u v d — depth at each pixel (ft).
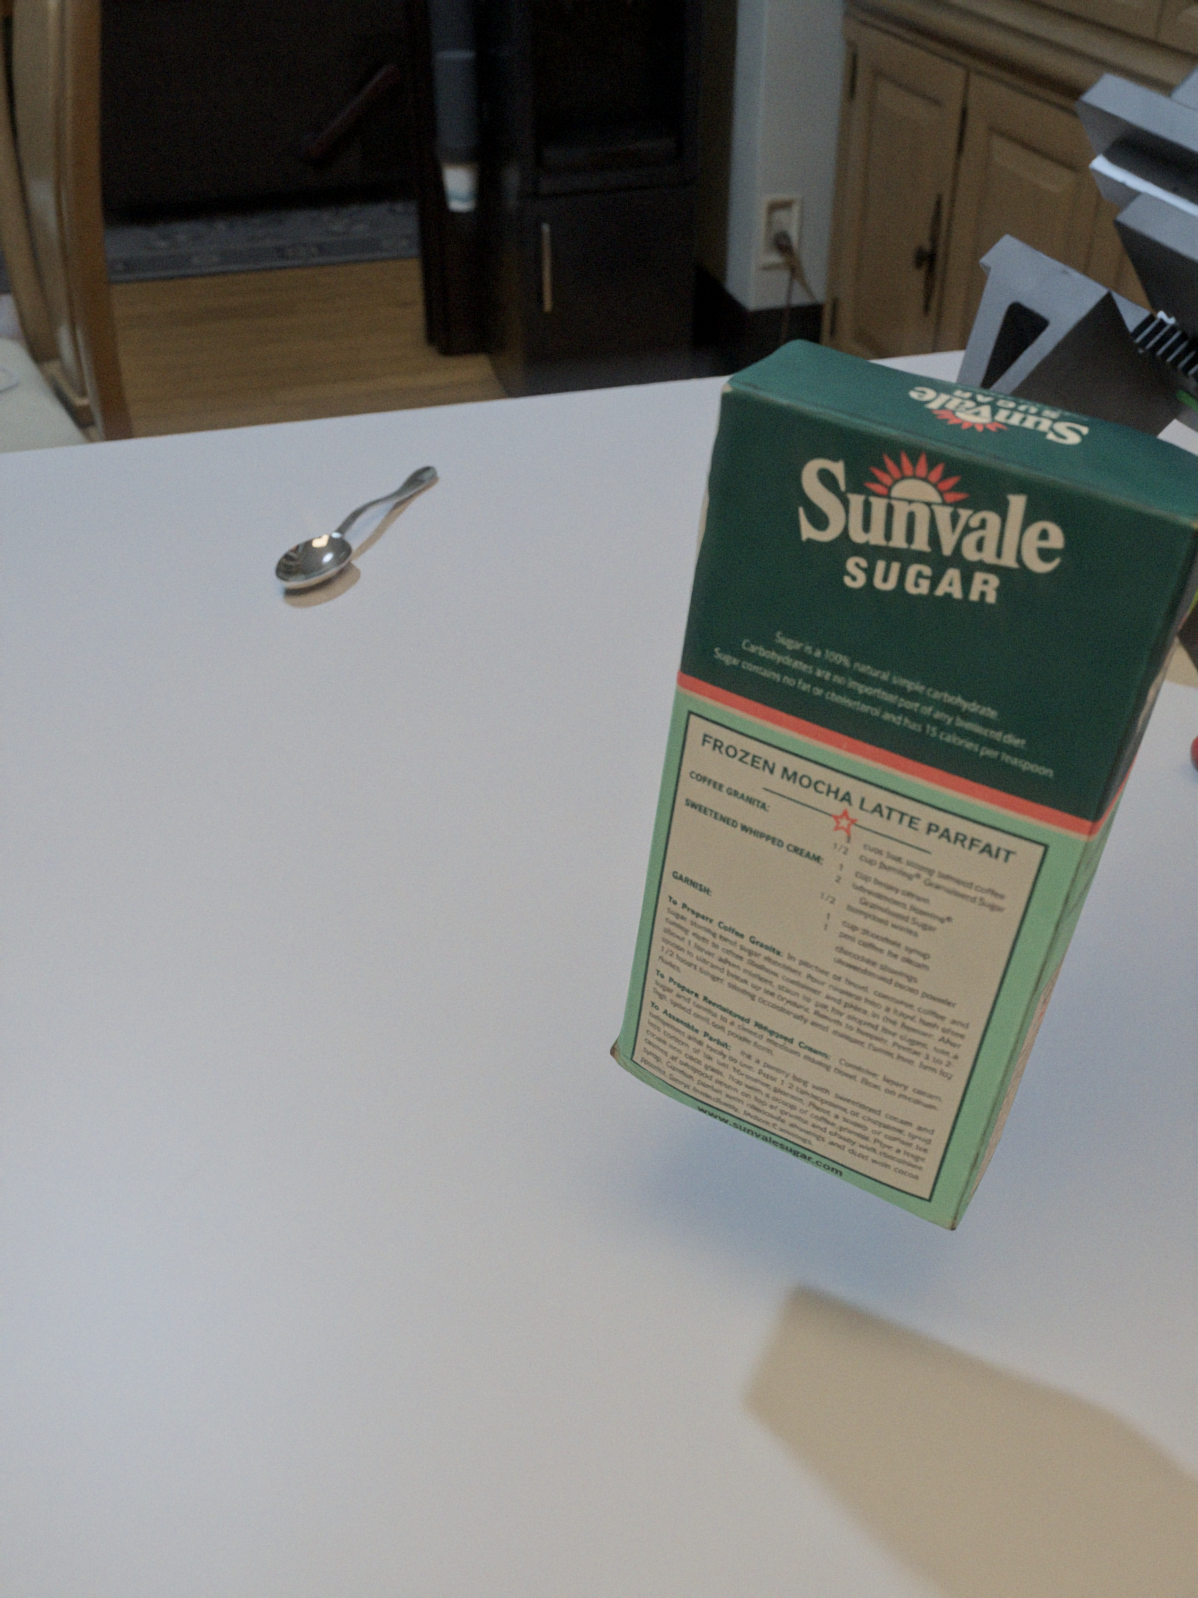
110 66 11.756
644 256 8.917
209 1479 1.234
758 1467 1.240
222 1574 1.173
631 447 2.860
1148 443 0.959
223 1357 1.323
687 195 8.790
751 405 0.961
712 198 9.425
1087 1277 1.385
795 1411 1.280
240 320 10.948
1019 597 0.937
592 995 1.681
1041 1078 1.580
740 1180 1.475
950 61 7.237
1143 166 0.975
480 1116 1.541
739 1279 1.385
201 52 11.911
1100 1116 1.538
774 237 8.871
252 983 1.698
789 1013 1.151
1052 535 0.909
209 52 11.930
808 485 0.969
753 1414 1.278
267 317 10.997
